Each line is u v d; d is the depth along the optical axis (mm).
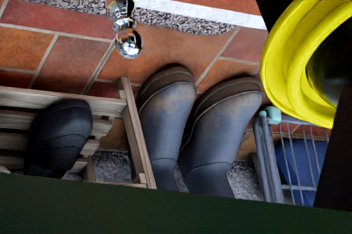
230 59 1589
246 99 1602
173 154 1589
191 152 1685
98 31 1424
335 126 139
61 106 1426
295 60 281
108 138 1717
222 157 1647
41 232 56
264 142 1728
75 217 60
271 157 1676
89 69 1507
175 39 1494
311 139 1933
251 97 1603
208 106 1645
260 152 1689
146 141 1586
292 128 1868
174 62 1552
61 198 64
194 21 1453
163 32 1469
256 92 1605
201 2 480
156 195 69
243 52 1578
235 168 1910
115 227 59
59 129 1419
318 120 317
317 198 144
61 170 1571
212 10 490
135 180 1425
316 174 1838
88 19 1392
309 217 69
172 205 66
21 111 1565
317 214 71
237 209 68
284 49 292
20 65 1450
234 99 1607
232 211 67
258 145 1696
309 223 68
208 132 1648
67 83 1526
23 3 1322
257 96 1608
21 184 66
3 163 1573
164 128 1560
